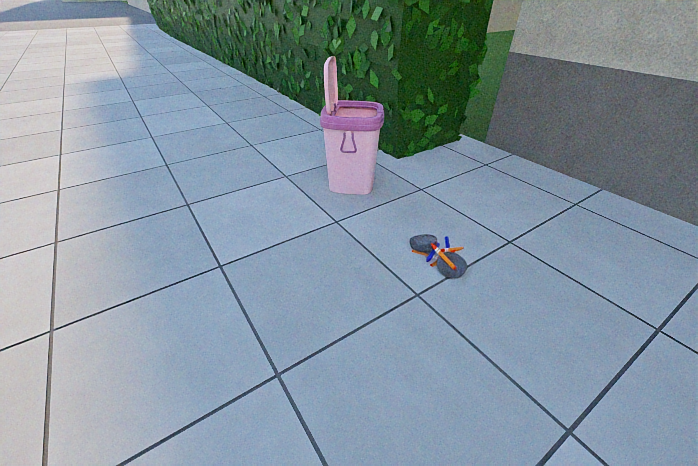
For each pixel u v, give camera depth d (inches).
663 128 43.09
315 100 78.30
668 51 40.32
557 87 51.74
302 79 79.37
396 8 46.13
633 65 43.43
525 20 52.26
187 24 148.27
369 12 50.91
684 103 40.71
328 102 42.35
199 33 139.73
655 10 40.05
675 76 40.56
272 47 85.68
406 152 60.19
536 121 56.15
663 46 40.53
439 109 59.18
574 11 46.67
